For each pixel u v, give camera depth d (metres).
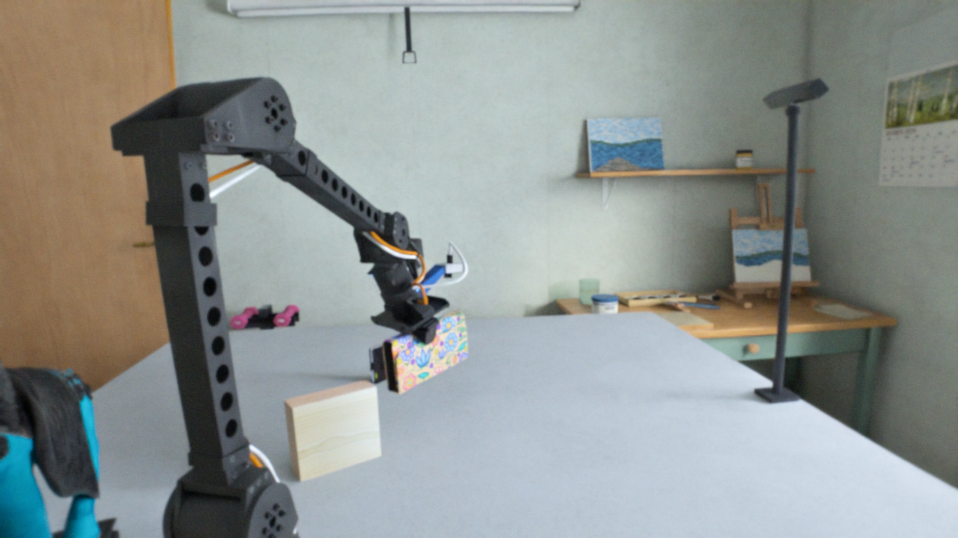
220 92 0.458
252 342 1.533
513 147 2.255
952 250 1.681
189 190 0.414
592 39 2.204
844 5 2.061
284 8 2.050
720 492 0.742
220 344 0.465
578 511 0.715
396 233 0.832
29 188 1.981
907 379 1.866
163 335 2.090
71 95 1.923
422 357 0.941
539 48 2.194
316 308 2.307
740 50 2.258
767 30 2.252
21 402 0.524
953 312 1.689
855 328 1.875
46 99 1.924
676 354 1.334
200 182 0.427
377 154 2.216
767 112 2.314
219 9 2.068
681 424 0.958
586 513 0.710
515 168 2.271
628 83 2.247
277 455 0.885
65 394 0.597
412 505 0.740
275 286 2.277
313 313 2.310
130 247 2.027
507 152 2.256
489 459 0.858
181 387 0.445
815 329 1.859
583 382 1.167
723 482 0.767
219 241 2.226
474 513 0.718
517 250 2.333
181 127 0.397
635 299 2.201
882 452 0.822
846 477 0.757
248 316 2.116
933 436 1.787
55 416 0.558
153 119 0.442
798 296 2.209
